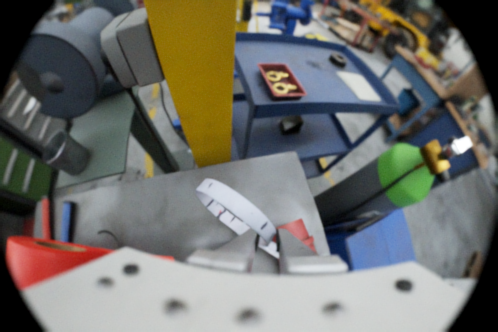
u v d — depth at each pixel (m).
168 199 0.256
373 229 0.433
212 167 0.285
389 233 0.430
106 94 0.364
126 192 0.251
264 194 0.275
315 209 0.271
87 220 0.220
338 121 0.833
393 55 2.737
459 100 0.722
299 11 0.710
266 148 0.751
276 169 0.295
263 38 0.549
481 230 1.175
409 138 1.303
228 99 0.209
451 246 1.056
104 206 0.235
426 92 0.869
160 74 0.147
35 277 0.066
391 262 0.389
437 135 0.978
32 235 0.649
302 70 0.495
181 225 0.242
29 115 0.613
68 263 0.102
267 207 0.266
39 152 0.766
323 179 1.249
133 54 0.114
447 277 0.894
